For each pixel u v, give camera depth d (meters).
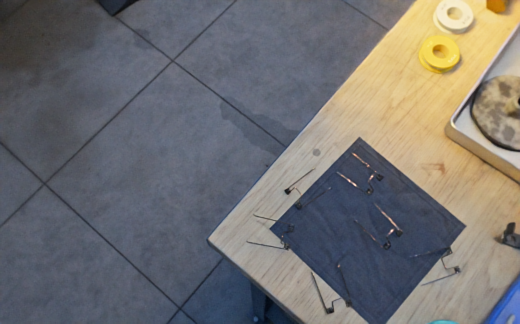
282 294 0.621
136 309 1.483
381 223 0.653
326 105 0.718
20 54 1.806
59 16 1.867
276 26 1.853
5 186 1.622
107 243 1.555
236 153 1.667
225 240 0.646
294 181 0.676
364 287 0.623
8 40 1.828
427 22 0.771
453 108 0.717
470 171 0.682
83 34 1.838
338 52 1.813
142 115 1.717
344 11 1.879
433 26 0.768
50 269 1.525
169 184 1.626
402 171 0.681
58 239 1.559
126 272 1.522
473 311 0.615
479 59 0.747
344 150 0.692
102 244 1.554
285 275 0.630
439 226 0.652
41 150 1.669
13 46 1.819
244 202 0.665
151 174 1.639
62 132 1.693
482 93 0.708
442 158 0.688
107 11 1.874
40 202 1.603
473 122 0.705
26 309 1.482
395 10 1.881
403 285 0.624
